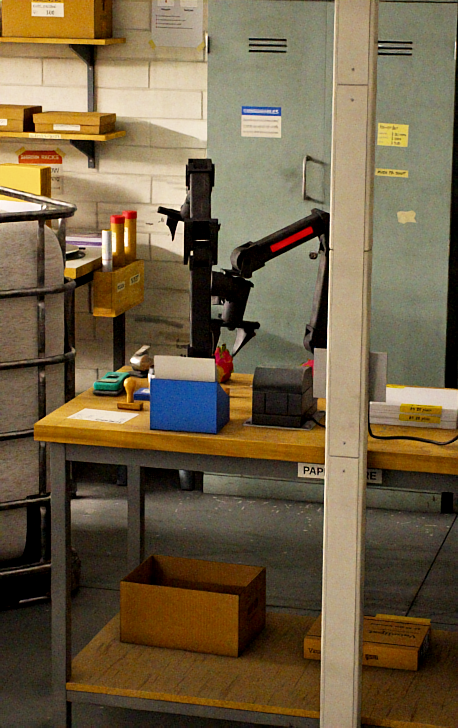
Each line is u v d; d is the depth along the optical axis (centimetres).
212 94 676.2
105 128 723.5
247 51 669.9
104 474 729.3
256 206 679.6
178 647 479.5
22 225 565.4
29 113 727.1
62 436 442.2
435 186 661.3
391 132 661.8
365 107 401.9
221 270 478.7
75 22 709.5
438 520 674.4
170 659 473.1
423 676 464.2
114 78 735.8
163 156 736.4
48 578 604.9
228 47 671.5
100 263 700.8
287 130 671.4
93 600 584.5
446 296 667.5
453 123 655.7
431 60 653.6
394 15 654.1
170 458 439.6
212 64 674.1
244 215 681.3
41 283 563.6
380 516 678.3
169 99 731.6
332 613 425.1
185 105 730.3
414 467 421.2
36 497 573.0
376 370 417.0
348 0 398.7
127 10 729.4
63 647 455.5
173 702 451.0
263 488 698.8
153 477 725.9
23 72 745.1
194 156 733.2
